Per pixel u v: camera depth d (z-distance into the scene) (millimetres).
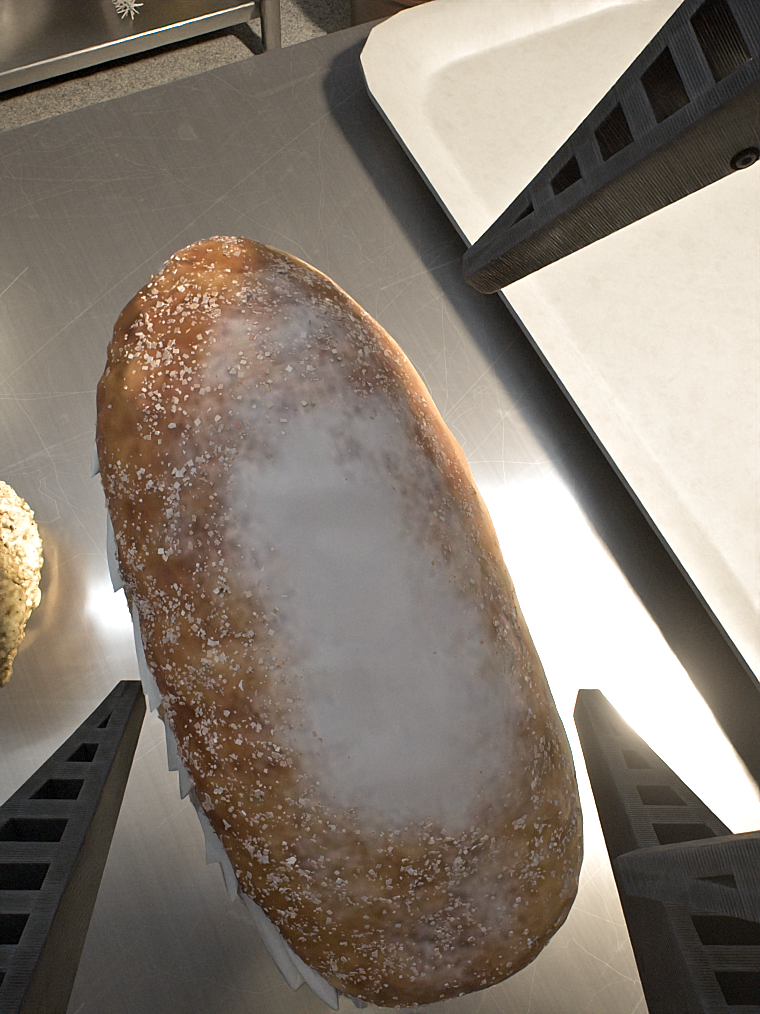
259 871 138
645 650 312
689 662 312
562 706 302
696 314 364
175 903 270
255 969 265
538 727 142
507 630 142
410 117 369
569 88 404
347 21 1583
